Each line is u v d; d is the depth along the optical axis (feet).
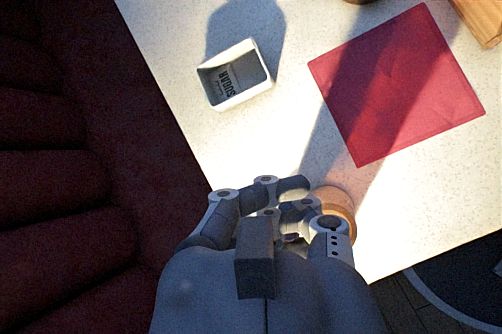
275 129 1.518
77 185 2.537
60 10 3.110
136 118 2.847
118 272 2.712
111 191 2.930
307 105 1.475
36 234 2.068
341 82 1.429
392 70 1.367
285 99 1.505
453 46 1.303
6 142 2.325
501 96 1.254
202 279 0.420
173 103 1.679
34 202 2.189
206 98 1.477
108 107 2.937
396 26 1.363
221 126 1.599
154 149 2.790
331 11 1.446
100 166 2.825
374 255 1.385
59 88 3.090
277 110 1.516
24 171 2.191
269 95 1.528
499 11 1.088
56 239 2.139
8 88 2.500
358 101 1.406
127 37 2.882
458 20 1.299
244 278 0.344
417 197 1.338
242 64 1.552
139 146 2.835
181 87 1.666
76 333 1.937
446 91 1.307
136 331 2.318
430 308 3.478
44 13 3.178
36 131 2.515
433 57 1.321
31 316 1.951
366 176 1.398
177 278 0.431
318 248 0.612
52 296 2.011
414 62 1.342
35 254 1.968
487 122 1.267
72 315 2.007
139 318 2.366
